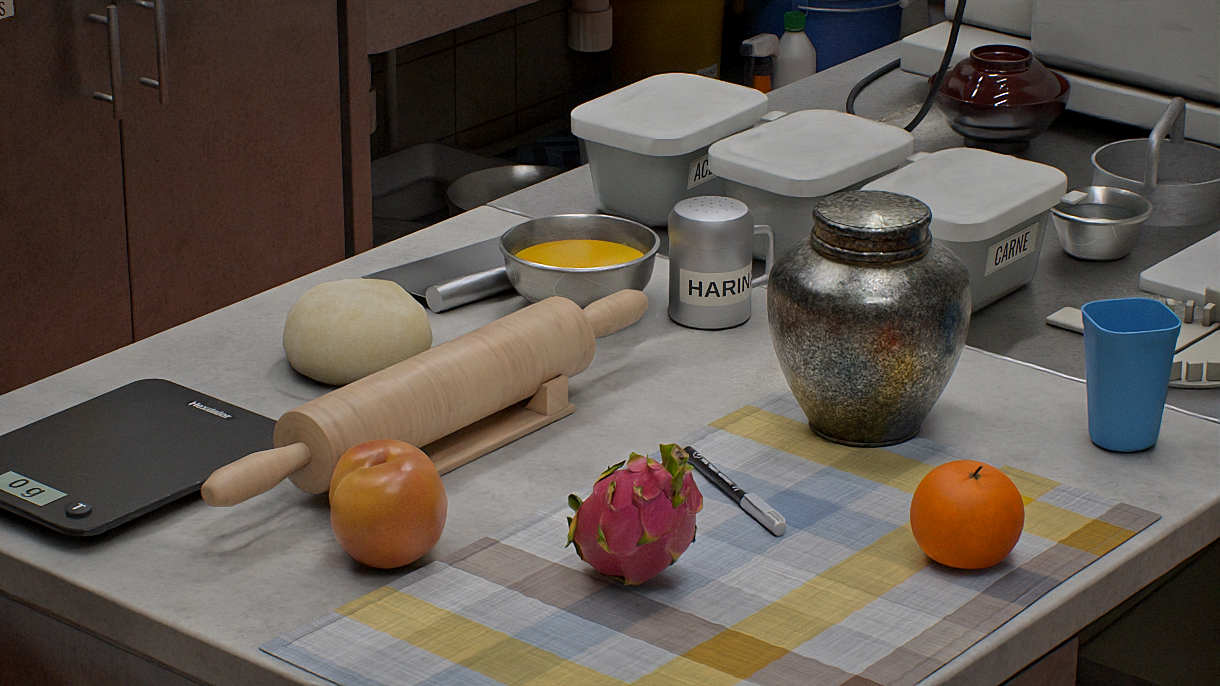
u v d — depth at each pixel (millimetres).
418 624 2051
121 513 2165
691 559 2138
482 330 2319
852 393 2262
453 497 2231
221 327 2521
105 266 3810
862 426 2286
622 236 2583
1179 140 2821
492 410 2304
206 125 3883
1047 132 2964
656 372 2437
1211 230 2724
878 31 5199
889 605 2075
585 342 2362
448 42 5143
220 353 2472
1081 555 2143
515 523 2189
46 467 2234
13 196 3669
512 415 2342
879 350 2238
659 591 2094
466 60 5189
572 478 2260
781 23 5186
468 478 2260
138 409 2328
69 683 2186
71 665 2178
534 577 2113
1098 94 2943
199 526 2188
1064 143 2935
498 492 2238
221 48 3870
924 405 2289
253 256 4005
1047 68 2982
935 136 2954
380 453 2124
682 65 5244
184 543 2163
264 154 3975
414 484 2092
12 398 2391
